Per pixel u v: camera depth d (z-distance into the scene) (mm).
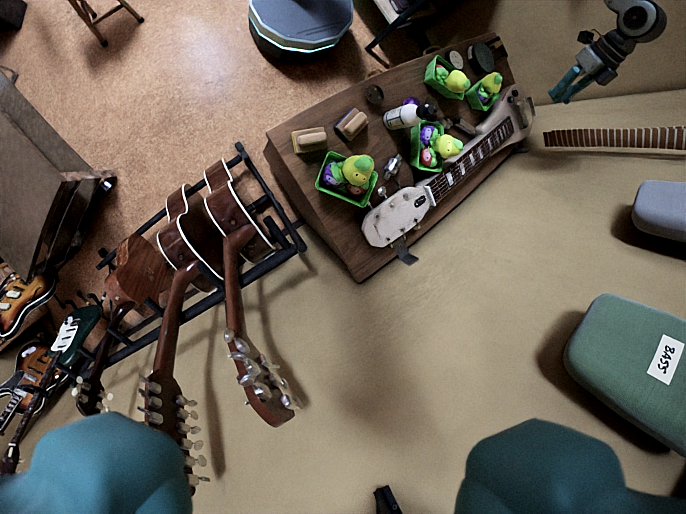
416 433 203
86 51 794
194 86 1020
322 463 217
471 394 207
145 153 1029
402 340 356
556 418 116
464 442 160
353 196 459
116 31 819
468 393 211
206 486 220
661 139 168
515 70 779
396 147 495
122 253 823
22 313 599
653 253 134
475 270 382
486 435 152
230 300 415
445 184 482
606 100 434
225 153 1134
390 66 1225
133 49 878
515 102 514
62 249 849
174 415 267
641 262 144
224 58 1021
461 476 129
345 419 272
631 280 144
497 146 491
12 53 618
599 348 106
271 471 227
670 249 114
